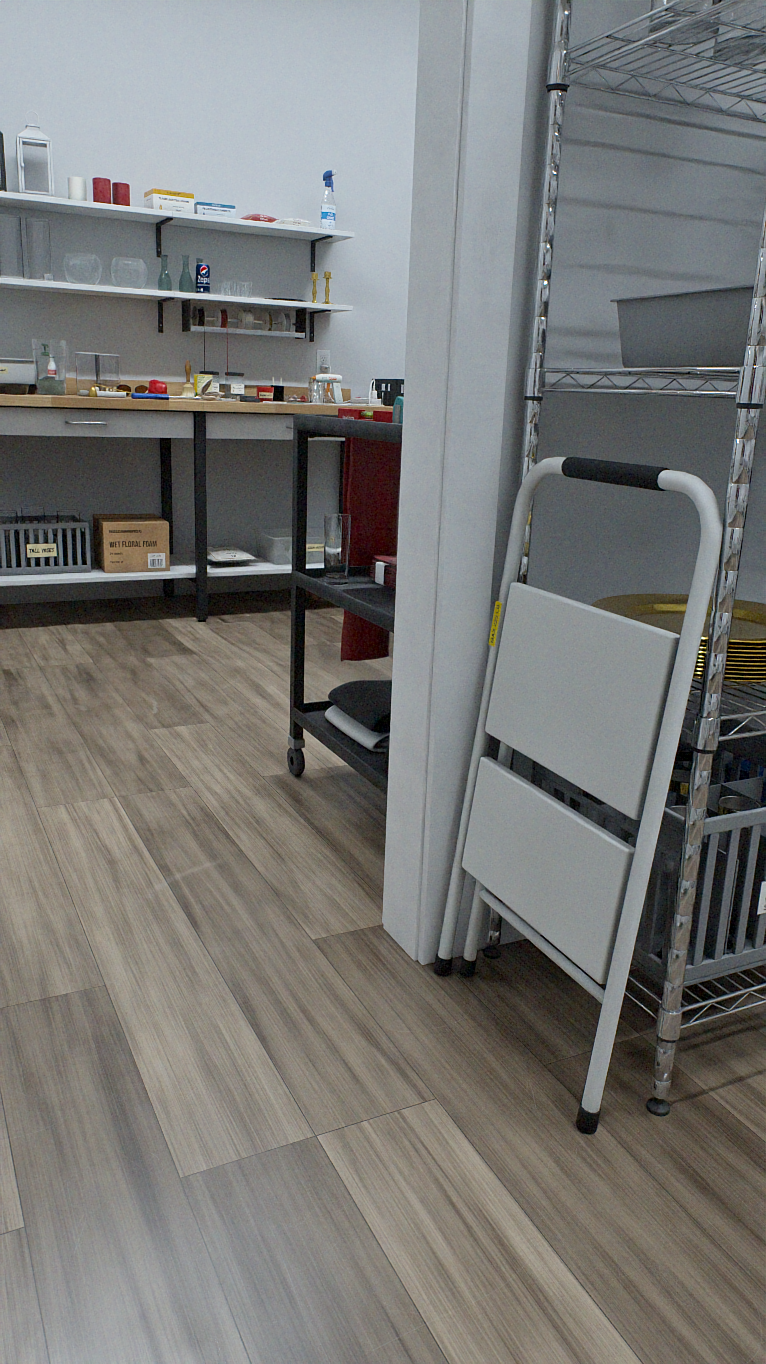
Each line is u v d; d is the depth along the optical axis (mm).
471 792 1613
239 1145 1294
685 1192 1246
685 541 1752
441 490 1514
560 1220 1196
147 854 2082
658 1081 1368
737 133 1581
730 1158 1305
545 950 1475
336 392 4335
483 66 1355
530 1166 1278
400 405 1974
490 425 1502
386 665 3594
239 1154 1279
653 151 1524
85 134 4024
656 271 1581
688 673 1200
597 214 1509
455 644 1575
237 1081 1413
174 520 4580
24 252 4036
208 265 4179
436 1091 1408
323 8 4297
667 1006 1337
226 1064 1447
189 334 4398
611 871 1301
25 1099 1363
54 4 3867
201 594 4111
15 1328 1037
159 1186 1224
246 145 4301
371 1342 1035
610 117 1477
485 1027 1554
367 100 4476
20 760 2570
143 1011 1562
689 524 1746
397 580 1671
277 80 4289
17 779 2447
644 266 1569
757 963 1451
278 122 4335
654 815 1239
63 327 4169
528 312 1501
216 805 2338
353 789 2462
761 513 1813
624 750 1285
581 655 1369
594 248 1522
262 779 2504
